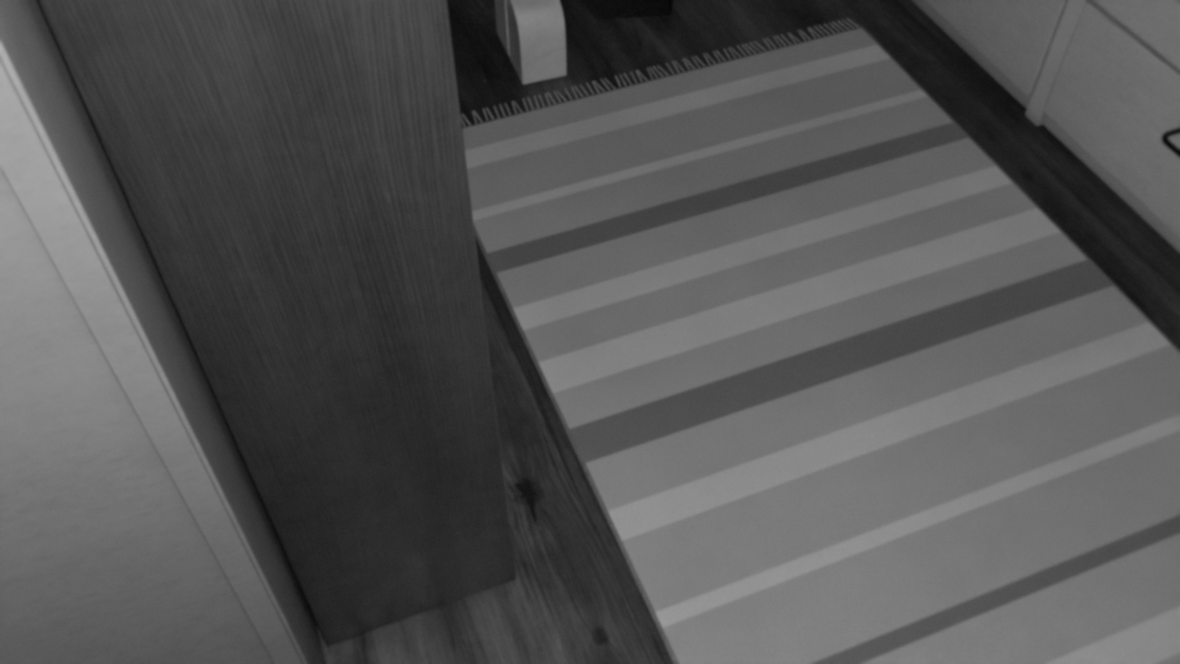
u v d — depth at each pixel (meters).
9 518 0.750
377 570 1.233
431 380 1.023
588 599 1.354
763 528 1.411
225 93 0.724
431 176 0.843
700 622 1.326
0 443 0.696
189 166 0.754
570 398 1.554
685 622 1.327
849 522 1.416
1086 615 1.327
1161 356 1.593
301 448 1.024
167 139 0.733
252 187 0.787
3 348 0.643
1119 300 1.666
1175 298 1.675
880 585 1.356
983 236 1.761
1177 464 1.469
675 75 2.053
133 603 0.877
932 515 1.421
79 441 0.722
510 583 1.370
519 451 1.502
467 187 0.865
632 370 1.586
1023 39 1.912
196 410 0.833
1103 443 1.493
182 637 0.940
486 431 1.116
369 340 0.951
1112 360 1.589
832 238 1.761
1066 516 1.418
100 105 0.697
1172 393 1.548
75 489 0.754
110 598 0.860
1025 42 1.910
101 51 0.671
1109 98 1.761
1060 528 1.406
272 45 0.712
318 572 1.190
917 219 1.788
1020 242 1.751
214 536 0.846
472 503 1.206
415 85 0.776
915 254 1.735
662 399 1.551
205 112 0.729
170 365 0.767
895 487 1.450
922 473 1.464
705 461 1.480
